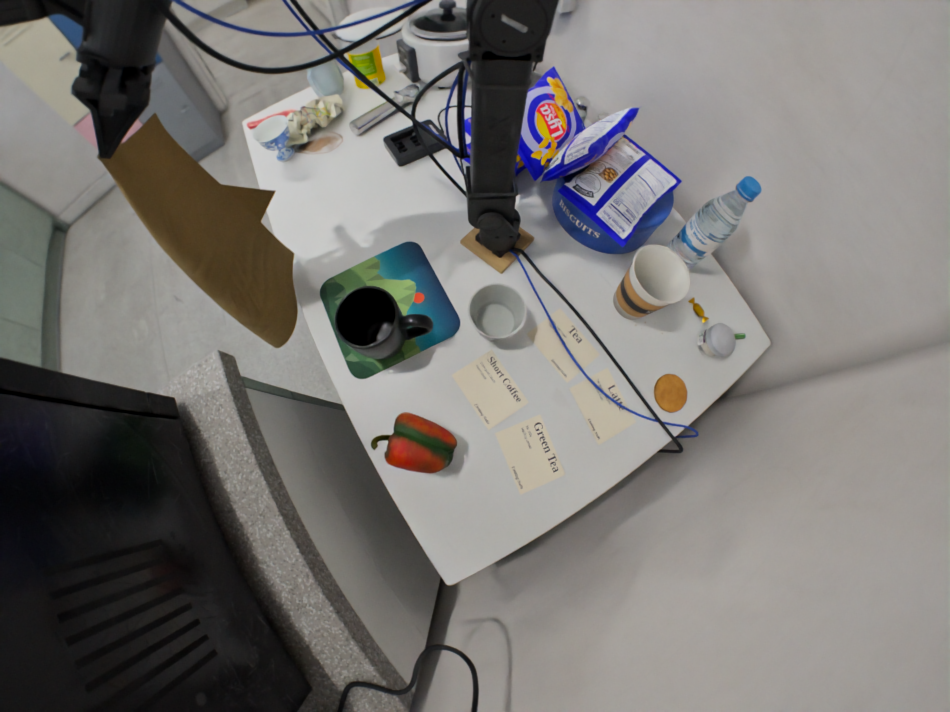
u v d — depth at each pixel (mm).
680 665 185
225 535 303
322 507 413
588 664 246
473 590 564
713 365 501
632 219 444
